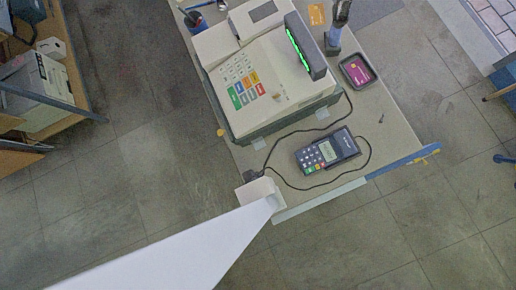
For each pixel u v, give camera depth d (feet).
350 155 2.316
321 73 1.855
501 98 5.142
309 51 1.828
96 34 7.091
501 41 5.351
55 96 5.432
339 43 2.599
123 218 5.935
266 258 5.271
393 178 5.175
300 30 1.870
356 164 2.472
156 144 6.163
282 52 2.208
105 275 0.286
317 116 2.612
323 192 2.471
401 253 4.900
